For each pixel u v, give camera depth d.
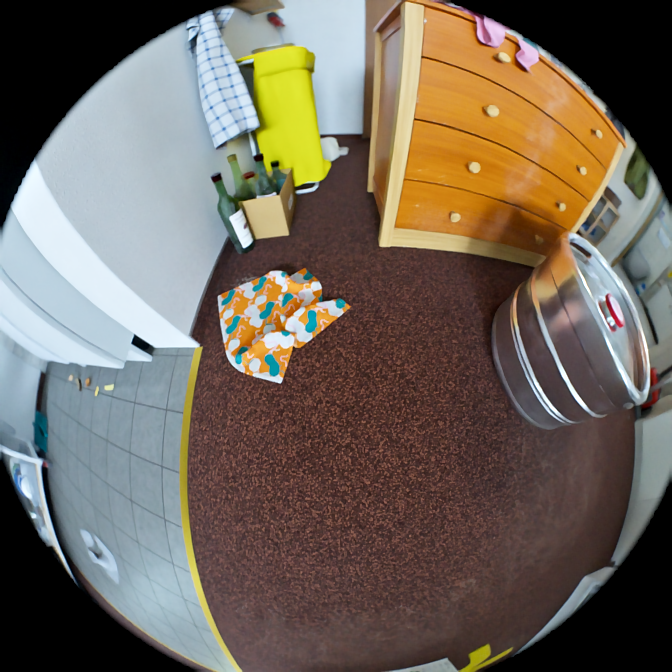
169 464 0.390
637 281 0.745
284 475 0.401
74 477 0.277
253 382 0.489
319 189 0.864
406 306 0.571
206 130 0.351
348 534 0.343
